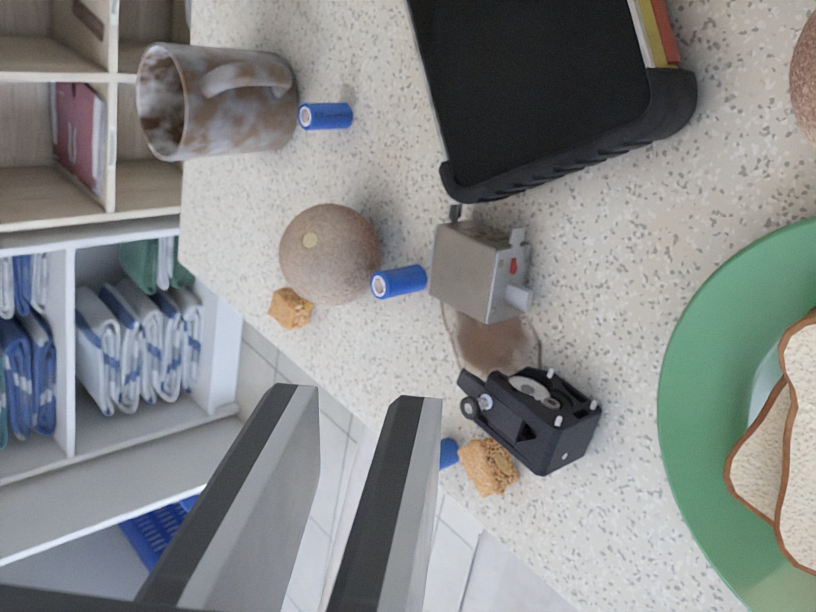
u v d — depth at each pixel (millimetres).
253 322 686
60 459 1973
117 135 2098
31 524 1821
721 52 342
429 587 1758
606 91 350
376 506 101
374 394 570
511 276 434
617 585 430
